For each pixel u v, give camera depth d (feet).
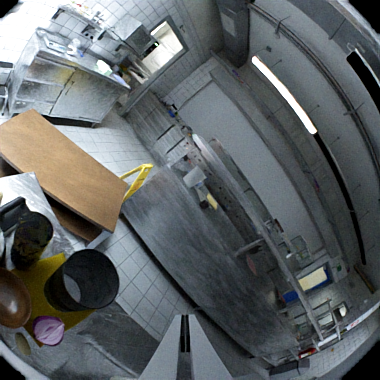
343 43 1.805
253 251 5.839
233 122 12.011
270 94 10.390
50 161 3.178
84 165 4.079
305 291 12.688
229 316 5.209
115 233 5.380
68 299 0.593
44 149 3.164
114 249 4.945
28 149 2.752
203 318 5.820
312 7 1.603
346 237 10.177
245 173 12.514
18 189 1.072
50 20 2.536
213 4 5.727
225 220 6.077
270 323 4.744
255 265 5.830
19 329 0.462
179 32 7.036
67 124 6.250
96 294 0.900
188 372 1.137
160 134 11.101
